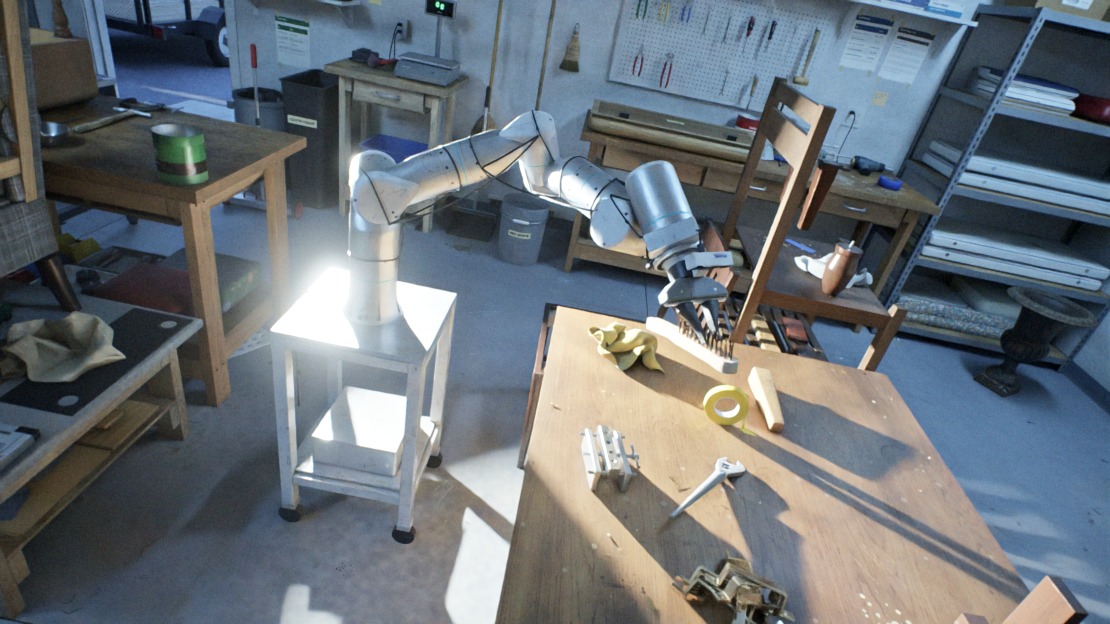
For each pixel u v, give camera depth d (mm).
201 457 2003
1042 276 3562
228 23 3791
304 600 1651
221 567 1688
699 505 1170
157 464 1946
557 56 3718
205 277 1965
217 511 1839
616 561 1022
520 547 1010
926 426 2982
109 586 1587
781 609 951
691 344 1089
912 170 3854
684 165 3338
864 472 1352
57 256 1753
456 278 3405
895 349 3658
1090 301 3715
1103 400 3492
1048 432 3149
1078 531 2506
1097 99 3222
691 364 1611
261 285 2576
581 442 1264
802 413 1508
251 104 3628
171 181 1743
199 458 1997
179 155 1711
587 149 3981
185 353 2111
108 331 1695
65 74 2059
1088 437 3180
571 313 1730
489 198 4115
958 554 1185
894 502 1283
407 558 1820
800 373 1676
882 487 1318
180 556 1694
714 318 1078
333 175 3905
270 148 2150
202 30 6209
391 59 3511
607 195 1308
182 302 2048
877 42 3518
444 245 3746
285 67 3904
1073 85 3533
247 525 1816
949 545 1202
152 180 1740
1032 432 3119
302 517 1876
